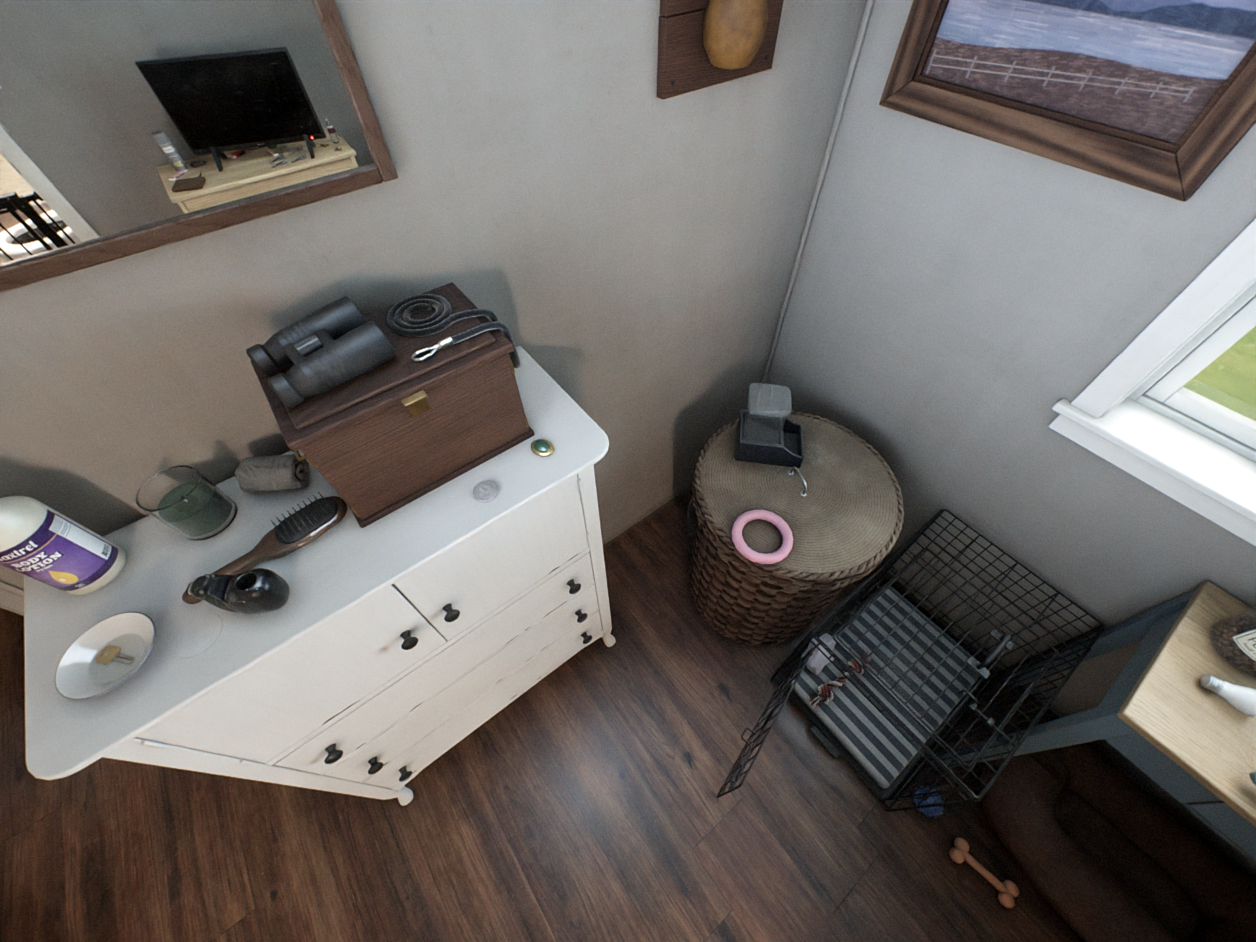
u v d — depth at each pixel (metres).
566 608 1.253
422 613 0.862
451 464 0.801
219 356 0.711
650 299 1.202
